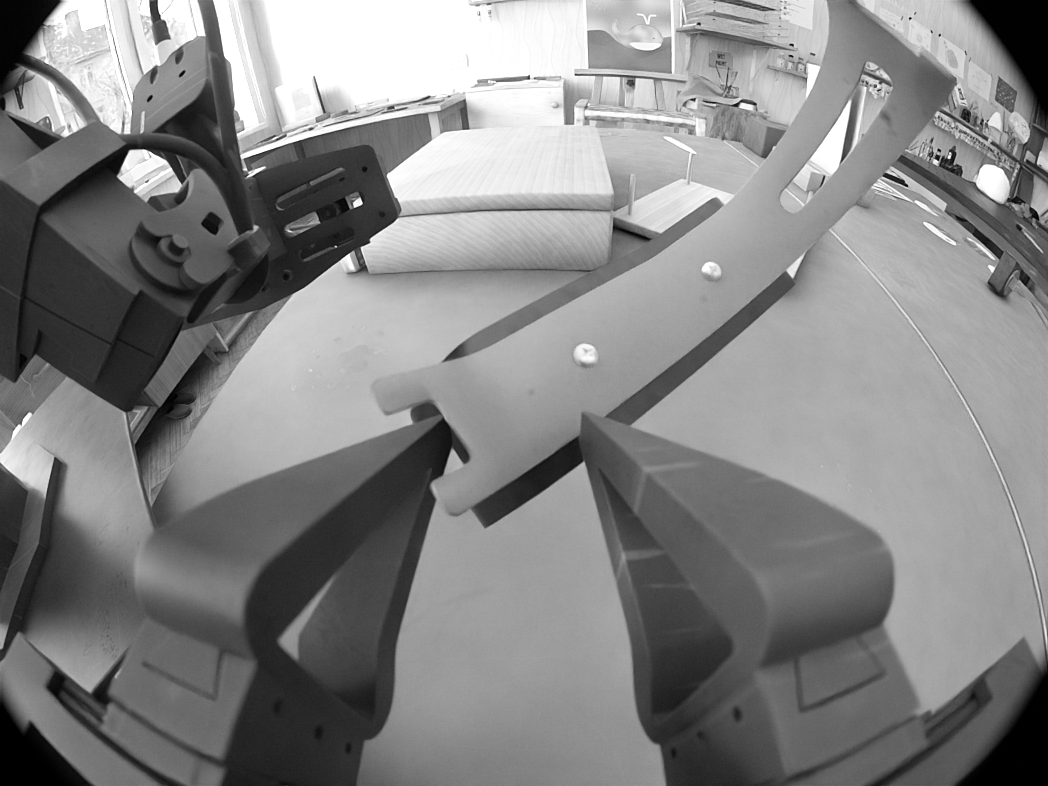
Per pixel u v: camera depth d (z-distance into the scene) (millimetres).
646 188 485
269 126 1915
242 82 1583
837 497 174
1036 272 358
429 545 183
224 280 112
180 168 116
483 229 318
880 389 221
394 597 67
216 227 108
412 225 322
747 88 1566
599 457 86
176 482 212
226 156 83
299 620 156
